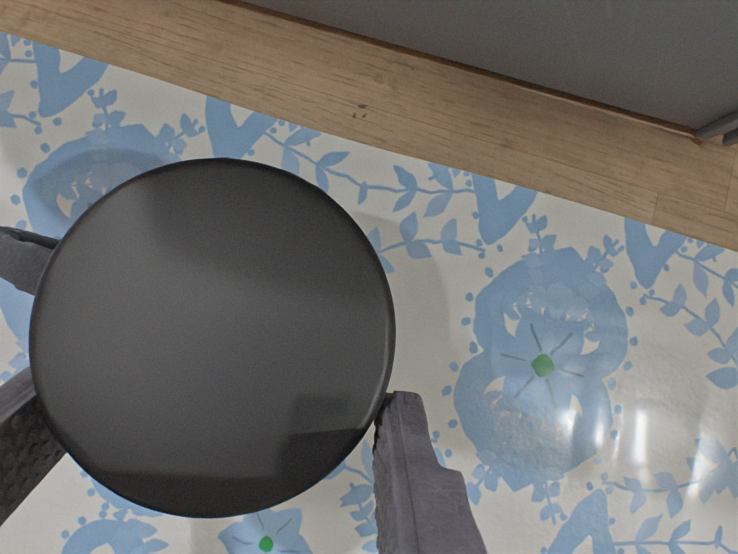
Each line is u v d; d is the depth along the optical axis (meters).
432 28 0.198
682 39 0.170
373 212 0.218
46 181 0.206
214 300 0.109
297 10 0.208
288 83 0.219
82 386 0.106
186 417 0.107
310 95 0.219
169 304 0.108
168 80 0.214
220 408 0.108
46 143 0.207
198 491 0.106
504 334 0.220
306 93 0.219
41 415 0.112
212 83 0.216
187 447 0.107
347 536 0.208
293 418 0.109
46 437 0.115
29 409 0.108
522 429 0.218
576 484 0.219
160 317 0.108
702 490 0.224
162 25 0.215
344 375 0.111
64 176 0.206
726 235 0.234
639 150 0.233
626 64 0.191
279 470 0.108
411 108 0.223
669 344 0.227
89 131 0.209
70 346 0.106
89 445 0.105
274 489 0.108
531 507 0.216
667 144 0.234
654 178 0.232
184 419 0.107
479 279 0.221
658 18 0.163
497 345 0.219
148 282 0.108
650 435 0.224
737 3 0.149
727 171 0.236
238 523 0.204
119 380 0.106
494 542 0.214
